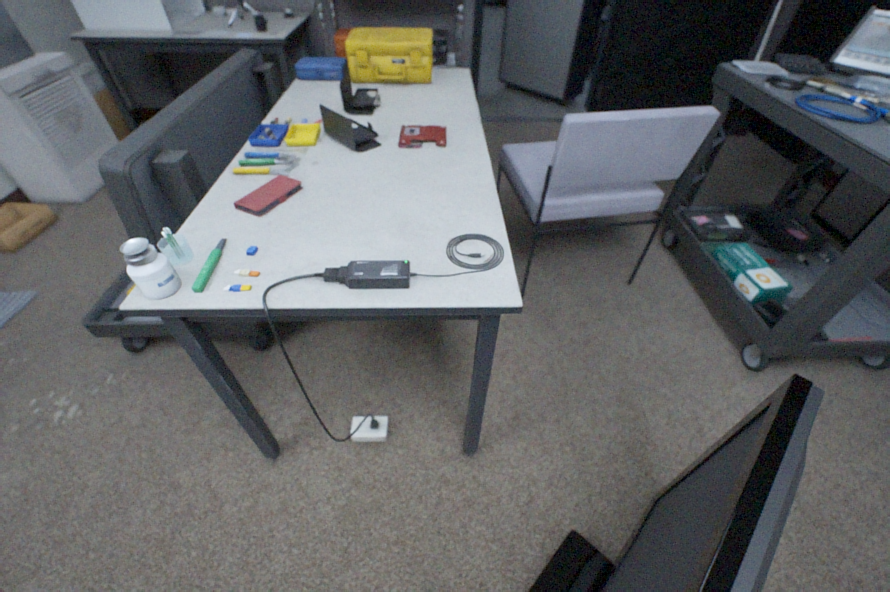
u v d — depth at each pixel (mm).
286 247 850
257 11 2715
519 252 2061
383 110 1418
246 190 1015
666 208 1590
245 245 853
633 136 1300
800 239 1764
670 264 2008
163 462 1268
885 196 1917
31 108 2040
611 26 2863
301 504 1186
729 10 2666
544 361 1570
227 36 2237
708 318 1746
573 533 1124
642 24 2744
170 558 1084
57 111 2181
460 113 1408
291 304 730
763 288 1505
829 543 1131
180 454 1288
